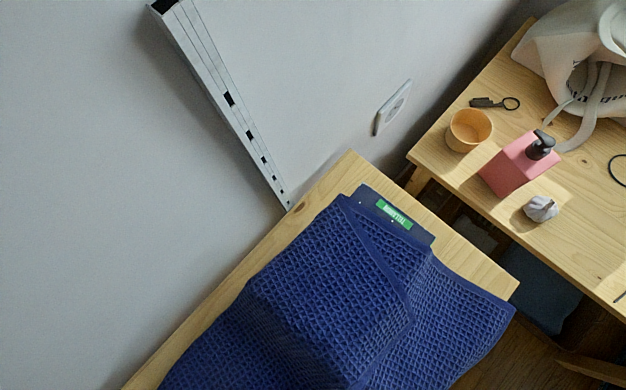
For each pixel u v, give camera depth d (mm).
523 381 1253
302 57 264
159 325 415
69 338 273
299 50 254
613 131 759
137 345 402
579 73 779
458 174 753
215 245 383
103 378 389
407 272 367
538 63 811
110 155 182
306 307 360
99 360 347
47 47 126
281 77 259
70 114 149
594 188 722
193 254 352
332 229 383
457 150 760
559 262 681
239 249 459
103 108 160
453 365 395
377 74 421
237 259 483
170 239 294
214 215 329
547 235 699
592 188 722
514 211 719
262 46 218
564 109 750
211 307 437
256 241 496
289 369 388
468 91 815
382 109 534
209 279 446
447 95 1024
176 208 268
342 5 259
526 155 615
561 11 762
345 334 348
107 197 201
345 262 372
